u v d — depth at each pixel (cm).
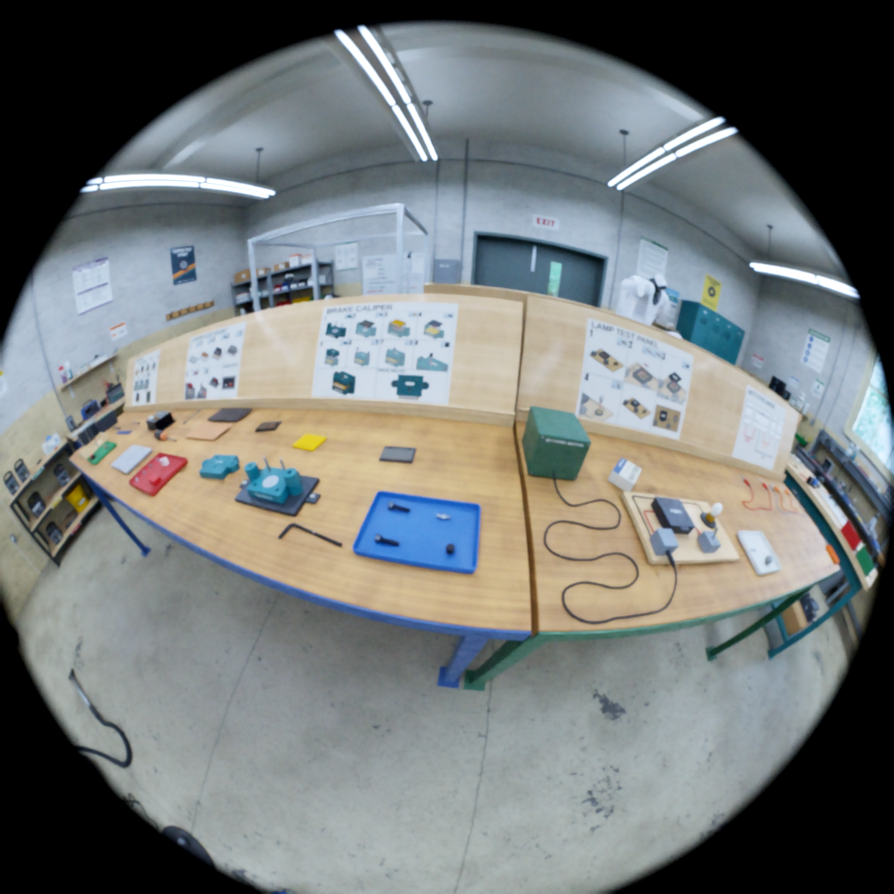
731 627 81.7
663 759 41.2
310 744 60.0
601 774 46.5
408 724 73.1
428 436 63.2
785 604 38.4
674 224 163.8
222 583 110.6
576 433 47.1
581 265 273.4
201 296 236.2
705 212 122.3
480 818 39.6
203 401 77.6
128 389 87.7
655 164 65.3
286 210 235.6
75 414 96.9
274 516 41.3
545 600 31.9
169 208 101.9
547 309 60.1
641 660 85.3
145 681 51.0
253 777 40.1
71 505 98.3
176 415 77.3
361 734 67.6
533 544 39.6
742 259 135.4
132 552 106.9
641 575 33.5
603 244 226.9
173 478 46.9
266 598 109.7
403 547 38.2
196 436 61.1
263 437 61.8
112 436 66.7
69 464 95.5
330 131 117.0
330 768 53.4
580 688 81.2
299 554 36.0
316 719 69.4
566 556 37.5
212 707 58.8
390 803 44.7
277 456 55.2
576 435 46.5
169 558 113.3
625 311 98.8
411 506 44.8
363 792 47.3
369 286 321.0
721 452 61.8
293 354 71.9
